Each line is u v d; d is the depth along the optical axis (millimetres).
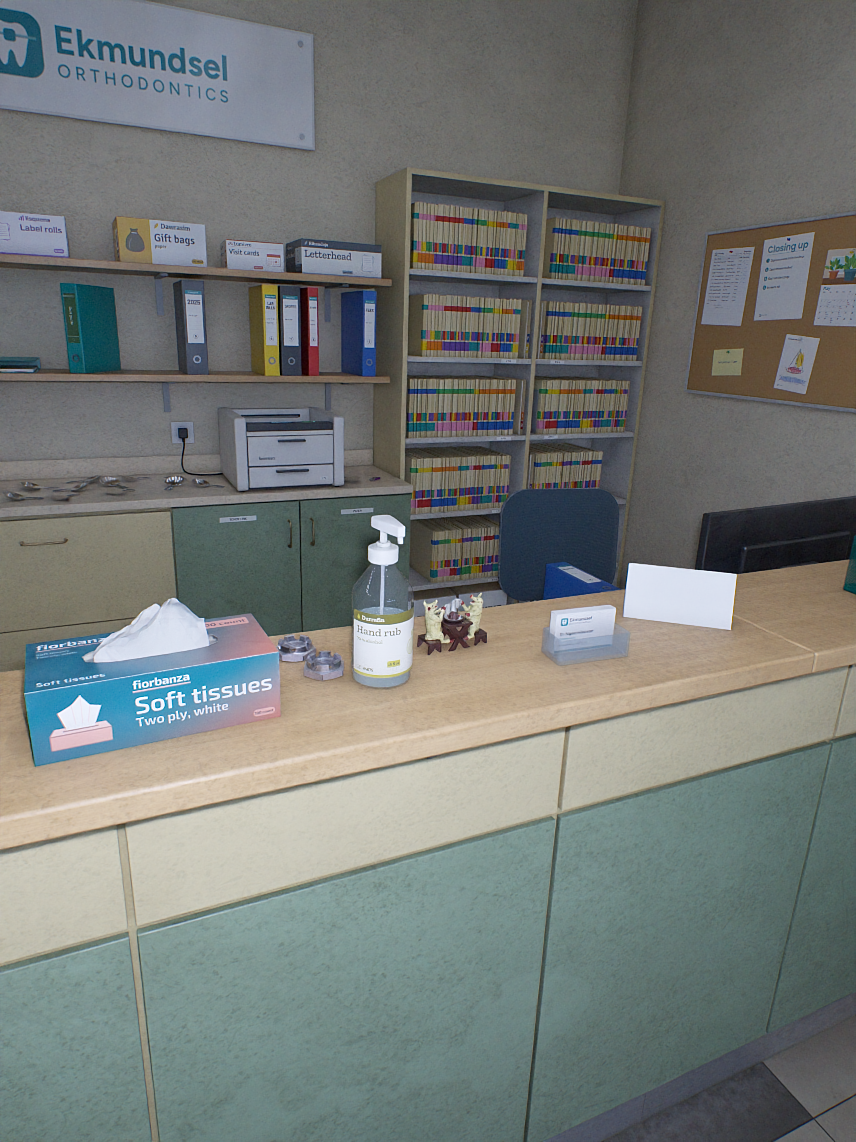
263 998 938
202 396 2889
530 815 1039
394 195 2758
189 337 2545
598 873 1136
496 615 1067
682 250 3049
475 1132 1199
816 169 2466
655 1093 1429
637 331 3264
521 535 2408
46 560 2396
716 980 1363
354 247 2707
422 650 941
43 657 714
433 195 3018
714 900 1285
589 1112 1318
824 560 1565
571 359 3161
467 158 3043
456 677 870
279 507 2665
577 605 1118
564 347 3133
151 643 730
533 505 2397
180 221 2683
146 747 704
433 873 995
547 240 3011
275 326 2643
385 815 932
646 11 3109
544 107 3114
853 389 2405
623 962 1229
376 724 760
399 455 2956
